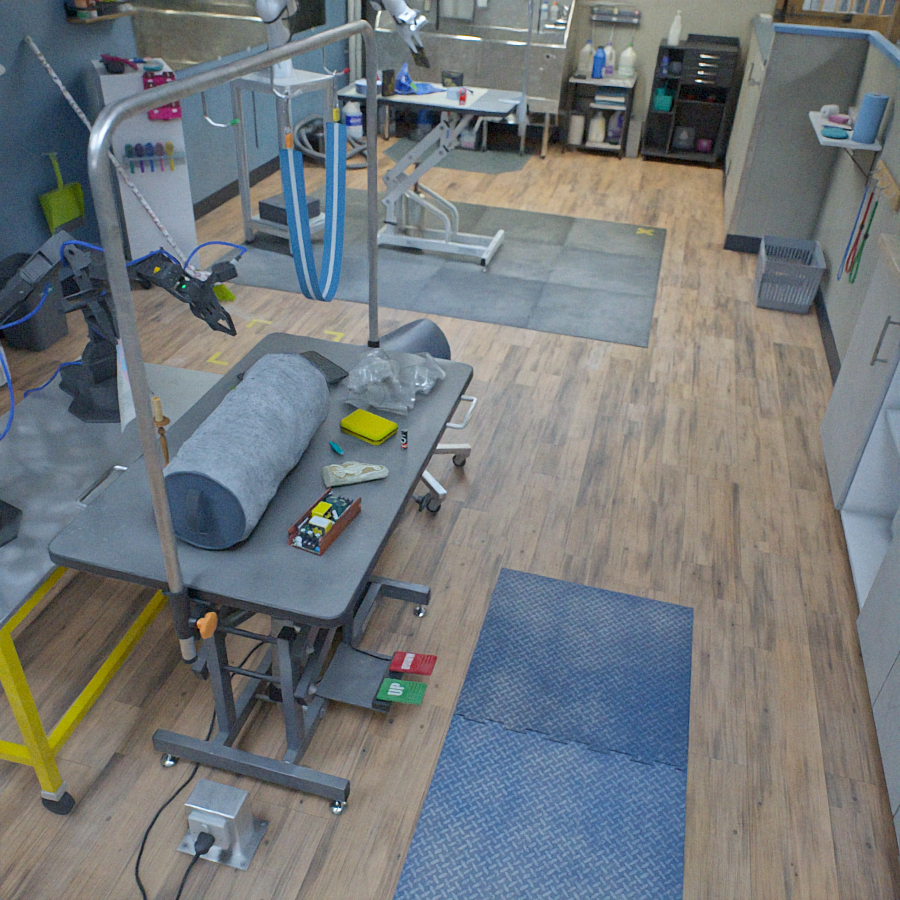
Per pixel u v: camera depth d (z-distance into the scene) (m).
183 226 4.280
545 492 3.067
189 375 2.424
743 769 2.127
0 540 1.785
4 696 2.209
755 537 2.906
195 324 4.074
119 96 3.849
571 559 2.766
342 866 1.870
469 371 2.218
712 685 2.349
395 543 2.792
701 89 6.872
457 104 4.341
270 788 2.022
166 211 4.205
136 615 2.470
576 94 7.157
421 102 4.345
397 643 2.425
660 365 3.940
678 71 6.724
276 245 4.967
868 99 3.751
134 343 1.202
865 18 6.305
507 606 2.557
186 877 1.747
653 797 2.038
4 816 1.931
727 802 2.047
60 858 1.856
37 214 3.941
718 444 3.391
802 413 3.629
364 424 1.928
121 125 3.916
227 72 1.310
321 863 1.873
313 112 6.699
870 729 2.248
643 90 7.036
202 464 1.487
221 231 5.147
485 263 4.731
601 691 2.301
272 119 6.045
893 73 3.852
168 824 1.933
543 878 1.858
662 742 2.171
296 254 1.692
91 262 1.588
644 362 3.958
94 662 2.317
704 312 4.469
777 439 3.444
